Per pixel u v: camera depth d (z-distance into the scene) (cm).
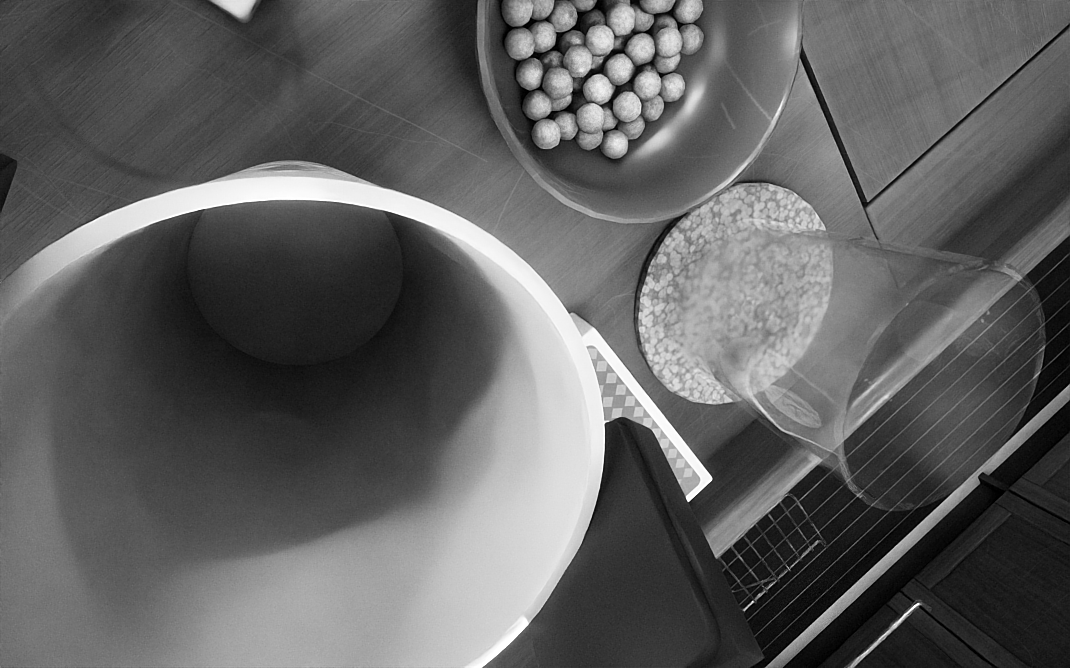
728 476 26.1
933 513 161.1
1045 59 26.6
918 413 146.7
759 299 24.8
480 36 15.0
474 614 10.2
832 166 24.6
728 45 19.6
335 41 17.6
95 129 16.4
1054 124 27.9
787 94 18.2
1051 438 161.4
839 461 142.7
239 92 17.2
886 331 26.7
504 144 20.0
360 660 10.1
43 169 16.3
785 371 26.5
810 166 24.3
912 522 159.3
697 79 20.2
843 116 24.0
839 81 23.5
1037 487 150.8
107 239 6.2
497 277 9.3
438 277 15.6
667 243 22.6
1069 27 26.6
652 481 9.2
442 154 19.5
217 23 16.5
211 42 16.6
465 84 19.1
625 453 9.6
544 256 21.7
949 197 27.2
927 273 27.6
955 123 26.0
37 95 15.7
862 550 155.9
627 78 18.6
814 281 25.5
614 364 21.8
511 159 20.3
